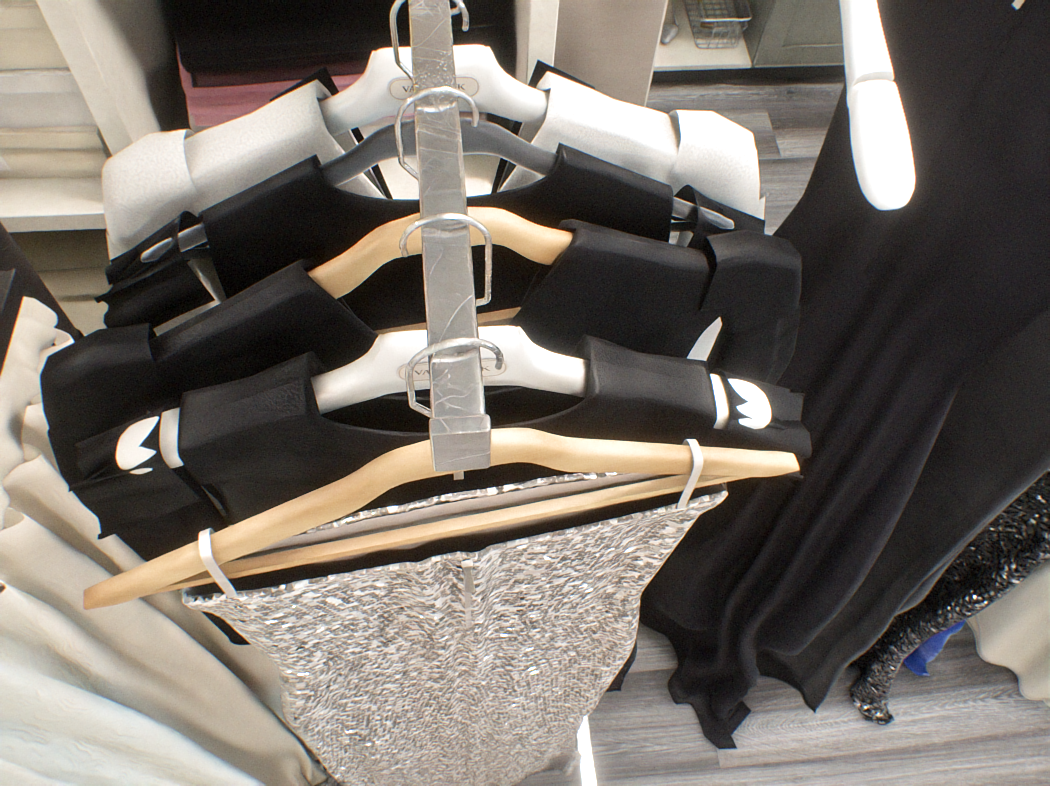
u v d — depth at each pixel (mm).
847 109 938
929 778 2010
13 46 728
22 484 633
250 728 1172
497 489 539
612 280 598
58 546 645
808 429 1184
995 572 1522
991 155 777
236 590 569
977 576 1581
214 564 491
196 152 644
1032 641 1931
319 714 869
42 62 743
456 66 599
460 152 430
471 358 374
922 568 1427
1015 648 1974
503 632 781
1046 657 1899
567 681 1050
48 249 943
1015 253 793
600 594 747
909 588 1479
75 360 548
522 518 551
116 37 737
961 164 807
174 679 934
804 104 3029
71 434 602
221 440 523
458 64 598
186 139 661
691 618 1802
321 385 514
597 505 560
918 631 1723
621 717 2036
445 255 399
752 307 668
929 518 1372
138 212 658
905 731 2056
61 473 649
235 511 643
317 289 532
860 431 1102
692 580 1673
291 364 520
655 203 633
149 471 551
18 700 604
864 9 592
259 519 478
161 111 847
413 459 447
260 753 1308
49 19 654
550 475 605
